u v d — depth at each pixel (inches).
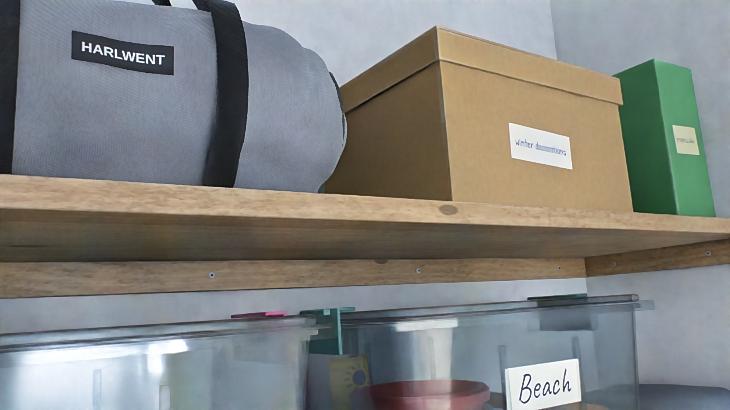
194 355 28.74
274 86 20.41
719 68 37.73
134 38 18.36
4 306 24.92
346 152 30.64
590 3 46.11
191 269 28.63
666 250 39.37
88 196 15.32
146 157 18.85
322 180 23.16
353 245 26.86
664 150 33.24
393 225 21.35
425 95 25.62
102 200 15.48
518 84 27.68
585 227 26.01
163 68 18.45
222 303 29.94
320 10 36.60
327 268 32.65
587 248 36.72
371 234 23.44
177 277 28.20
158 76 18.40
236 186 20.58
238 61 19.51
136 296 27.81
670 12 40.62
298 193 18.64
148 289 27.40
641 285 41.59
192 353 28.70
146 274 27.47
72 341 26.04
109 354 26.74
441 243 28.41
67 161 17.60
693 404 31.70
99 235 19.30
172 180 19.41
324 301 33.07
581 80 30.35
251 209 17.68
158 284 27.68
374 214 20.05
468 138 25.08
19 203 14.45
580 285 45.02
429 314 36.83
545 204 27.20
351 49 37.35
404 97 26.83
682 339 39.02
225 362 29.48
